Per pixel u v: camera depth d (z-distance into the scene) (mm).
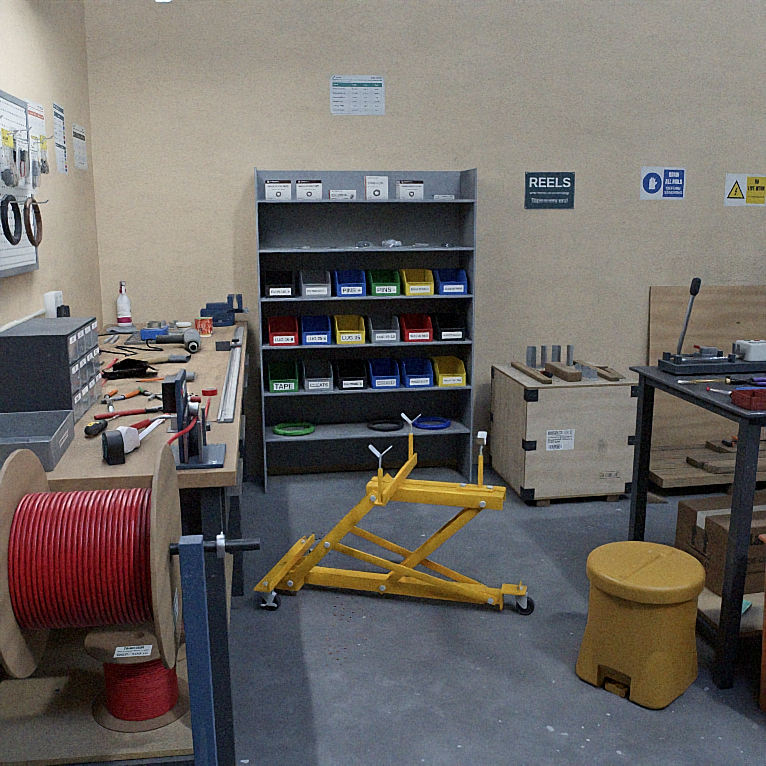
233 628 2842
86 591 1294
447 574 3038
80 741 1929
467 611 2964
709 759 2111
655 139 4538
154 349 3339
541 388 3900
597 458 4022
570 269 4615
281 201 3968
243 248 4306
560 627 2838
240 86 4137
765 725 2250
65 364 2087
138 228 4201
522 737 2225
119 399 2419
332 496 4211
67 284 3489
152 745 1920
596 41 4374
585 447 4000
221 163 4201
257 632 2815
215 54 4086
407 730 2263
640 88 4465
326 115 4234
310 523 3837
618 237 4621
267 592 2953
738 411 2267
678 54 4460
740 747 2157
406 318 4443
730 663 2419
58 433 1816
